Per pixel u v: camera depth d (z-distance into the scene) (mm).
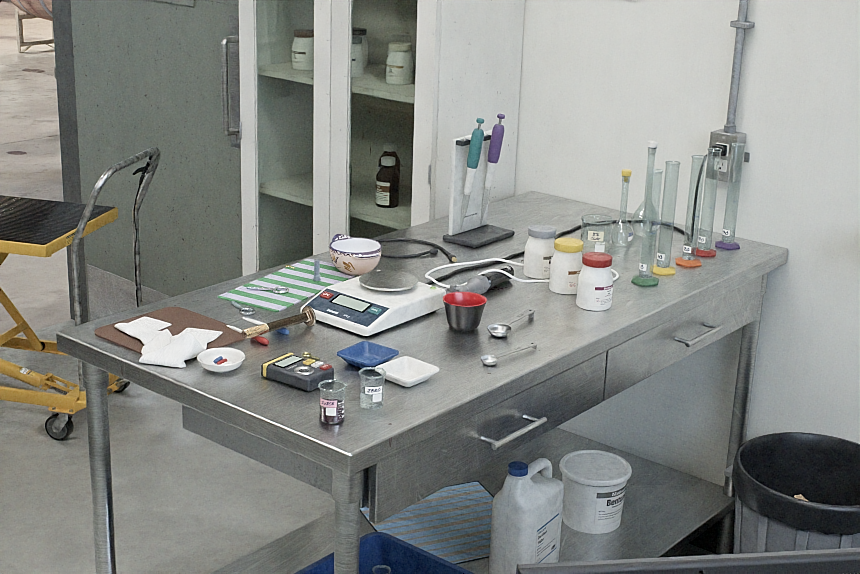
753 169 3139
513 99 3510
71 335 2418
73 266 3784
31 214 4063
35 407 4211
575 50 3386
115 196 4531
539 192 3552
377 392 2131
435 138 3291
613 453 3525
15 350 4671
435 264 2905
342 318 2487
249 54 3640
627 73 3302
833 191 3021
